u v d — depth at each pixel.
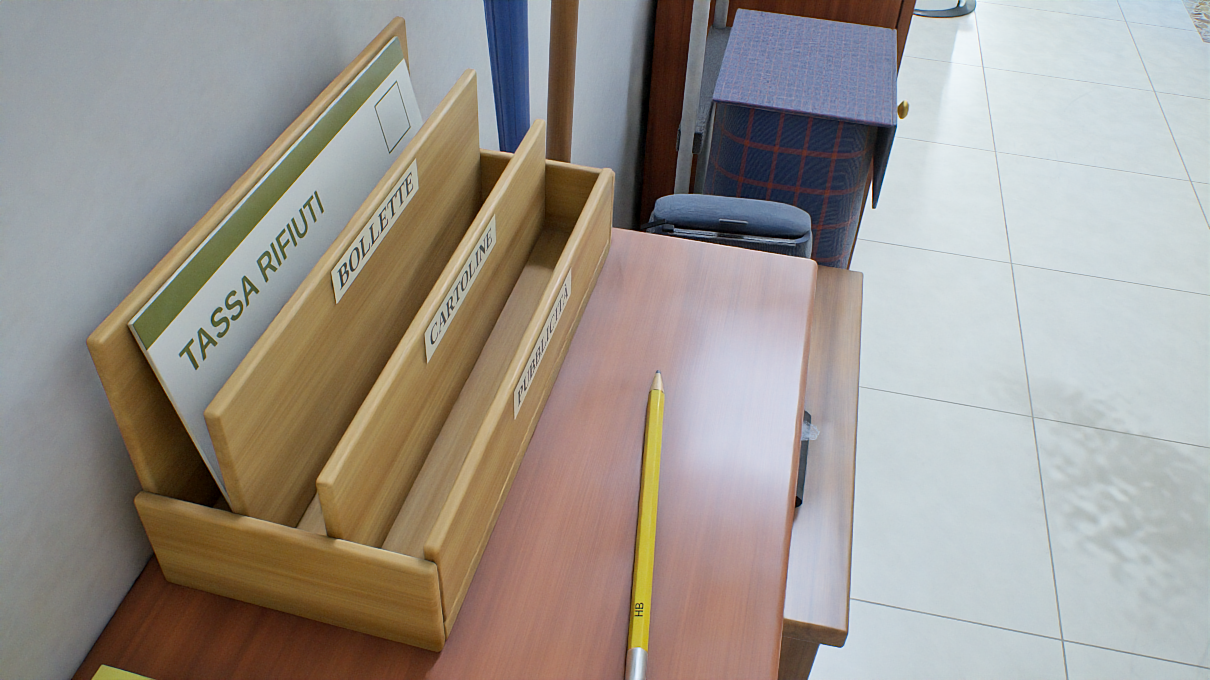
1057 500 1.555
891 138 1.166
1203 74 2.668
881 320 1.857
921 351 1.799
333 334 0.404
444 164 0.491
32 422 0.323
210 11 0.383
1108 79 2.619
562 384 0.486
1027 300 1.919
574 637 0.385
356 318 0.423
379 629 0.376
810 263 0.565
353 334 0.423
